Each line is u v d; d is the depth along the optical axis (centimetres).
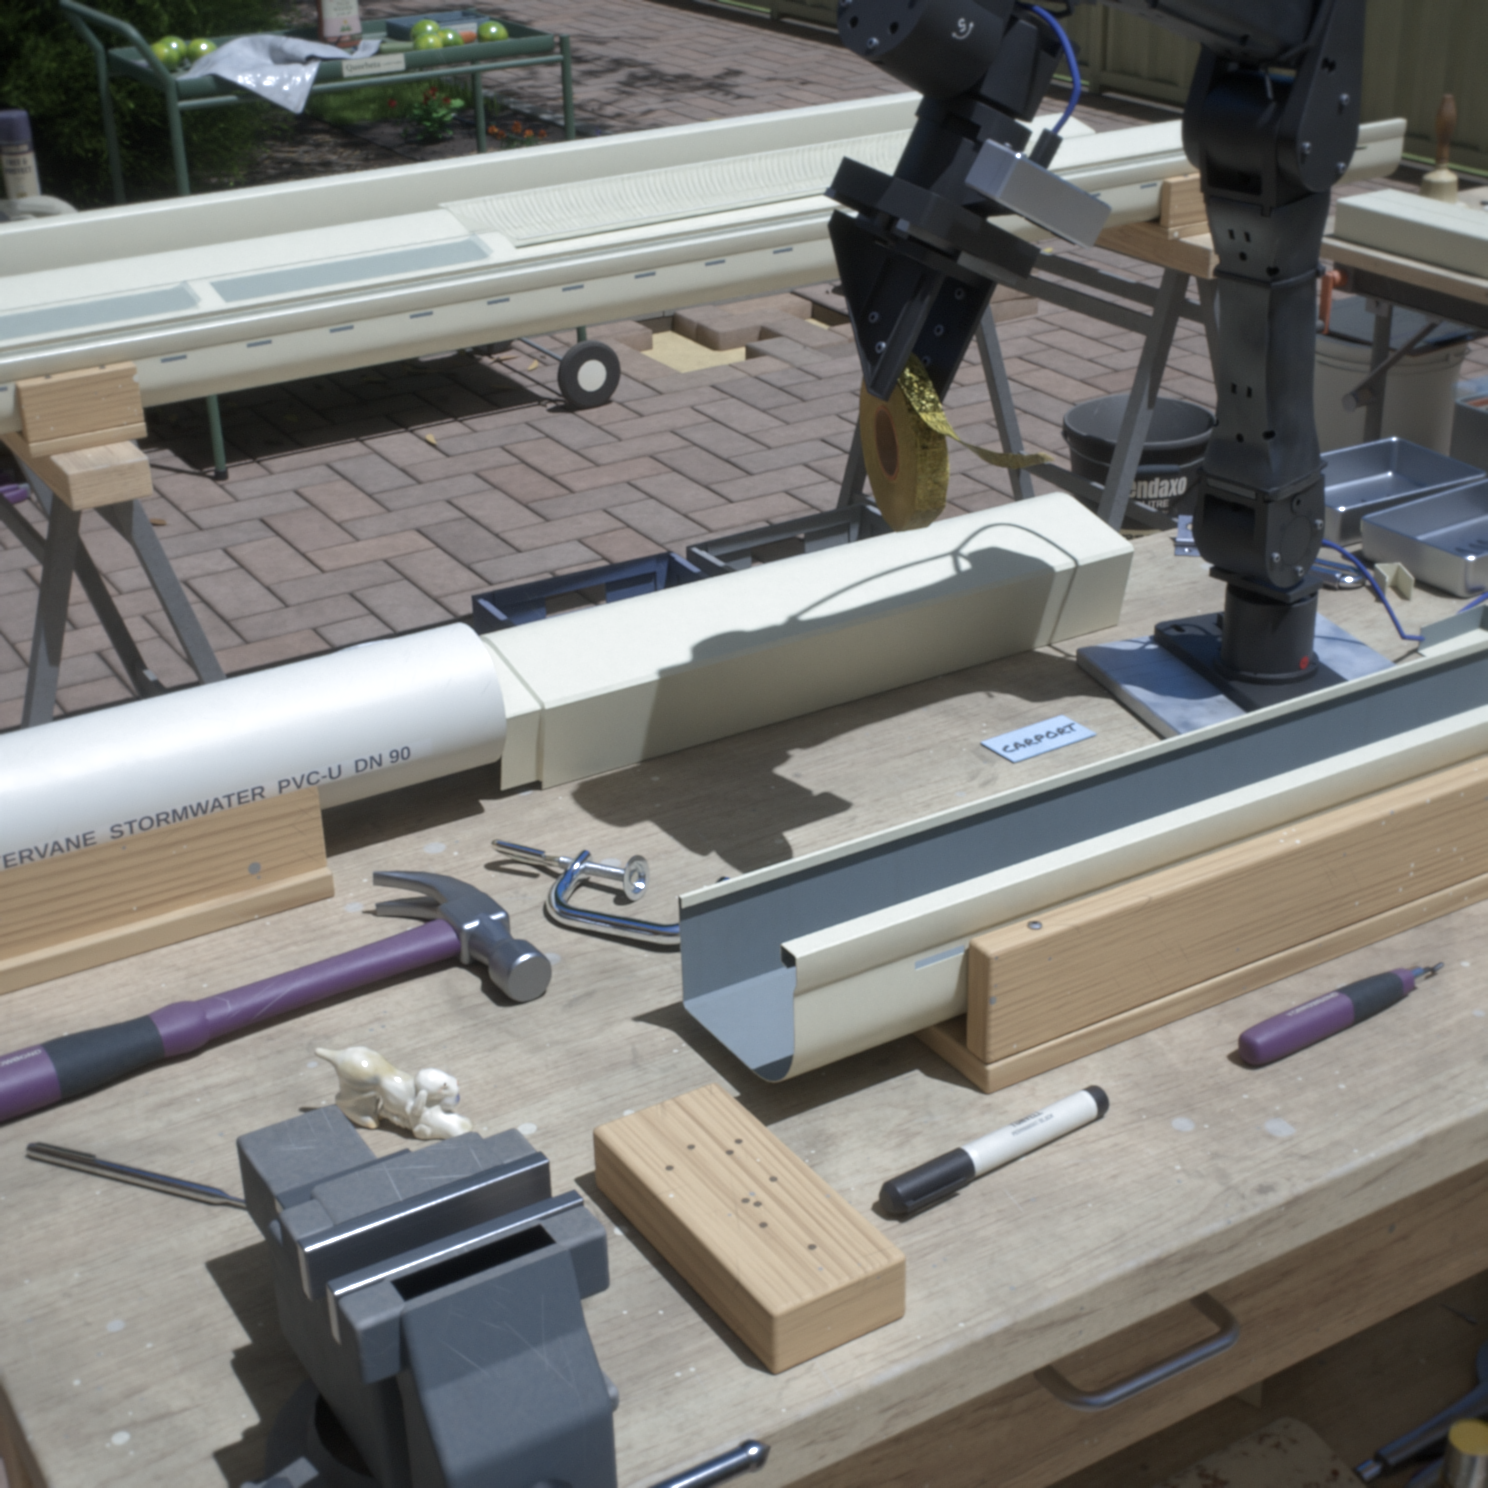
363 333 266.2
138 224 311.1
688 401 505.8
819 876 122.2
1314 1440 173.9
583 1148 112.5
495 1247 83.2
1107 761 130.0
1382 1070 116.7
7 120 454.8
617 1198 107.6
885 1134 112.9
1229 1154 110.7
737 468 465.8
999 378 396.7
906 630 156.7
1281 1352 123.5
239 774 132.1
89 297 277.7
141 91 590.2
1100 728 153.1
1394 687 141.2
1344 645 161.0
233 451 483.4
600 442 482.2
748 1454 84.6
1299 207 136.9
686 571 342.8
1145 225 324.9
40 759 127.8
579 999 124.7
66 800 127.5
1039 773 147.4
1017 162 113.6
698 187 321.6
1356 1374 191.9
